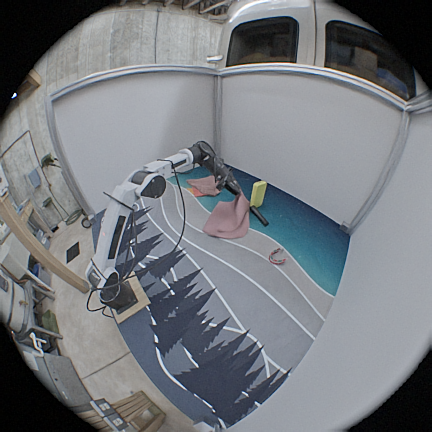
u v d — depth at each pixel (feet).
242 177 2.949
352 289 0.908
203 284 1.332
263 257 1.577
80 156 1.334
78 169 1.405
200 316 1.098
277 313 1.113
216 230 1.744
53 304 2.162
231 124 2.674
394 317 0.244
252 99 2.005
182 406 0.429
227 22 1.258
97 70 2.578
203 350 0.870
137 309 1.040
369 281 0.711
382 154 0.970
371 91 0.570
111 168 1.871
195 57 5.788
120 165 1.972
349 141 1.293
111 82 0.997
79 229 5.063
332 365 0.405
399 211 0.630
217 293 1.270
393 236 0.630
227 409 0.437
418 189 0.363
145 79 1.330
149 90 1.516
